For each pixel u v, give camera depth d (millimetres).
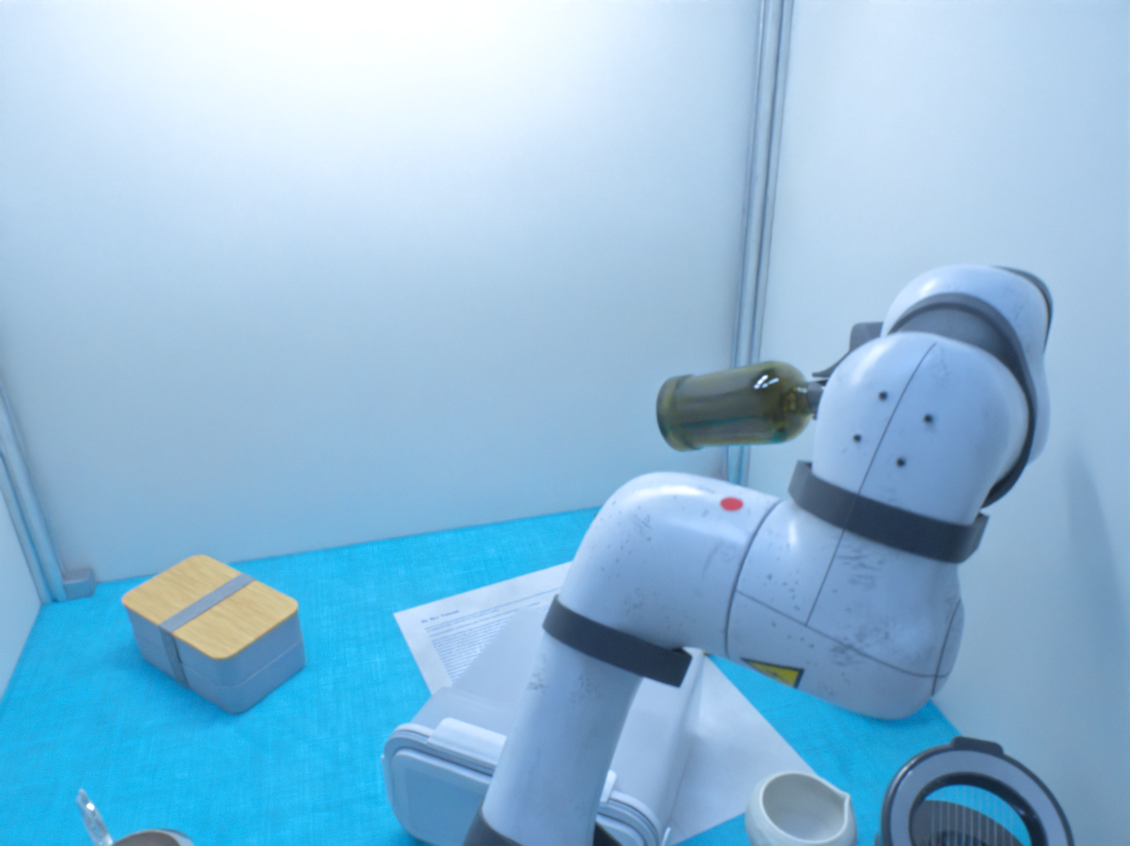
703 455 1257
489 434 1150
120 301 956
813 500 353
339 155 949
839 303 966
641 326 1138
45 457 1009
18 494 997
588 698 396
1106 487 644
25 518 1011
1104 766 678
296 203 959
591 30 960
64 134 871
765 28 985
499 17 929
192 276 964
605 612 393
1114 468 635
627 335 1139
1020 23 665
